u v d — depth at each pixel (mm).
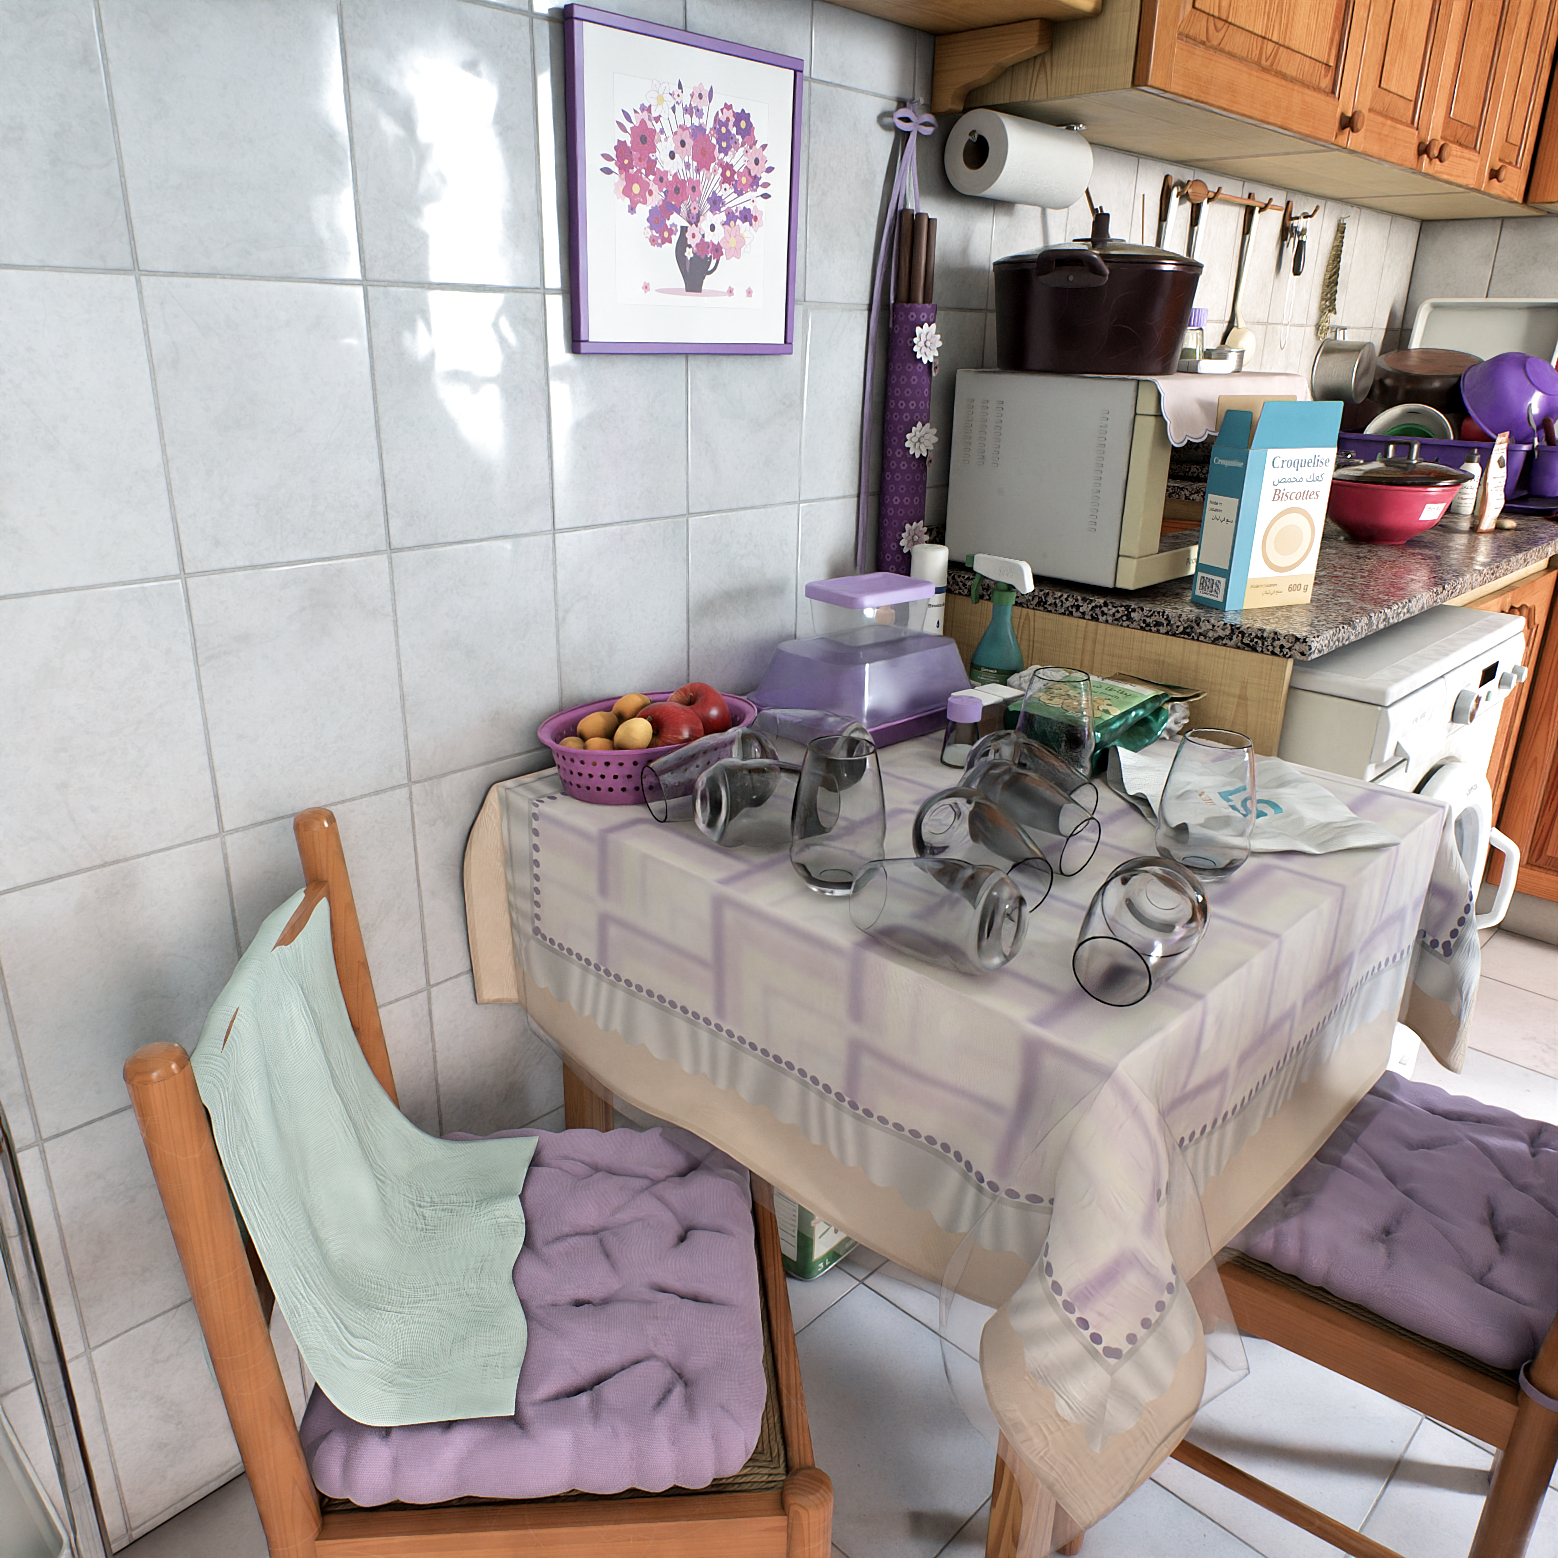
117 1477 1272
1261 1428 1473
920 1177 1035
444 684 1310
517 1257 1027
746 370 1508
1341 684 1481
